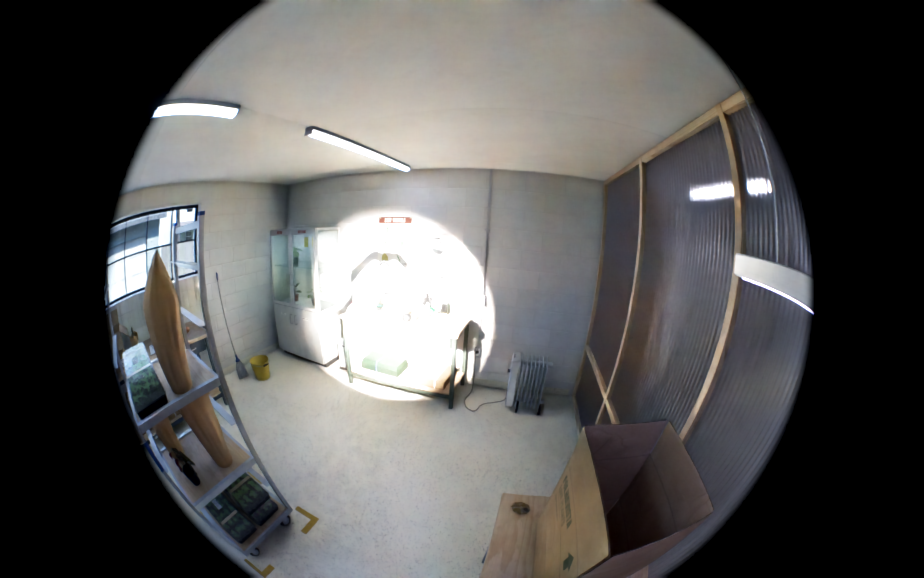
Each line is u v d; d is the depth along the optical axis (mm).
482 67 767
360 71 756
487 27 497
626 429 563
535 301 2876
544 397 2988
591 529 313
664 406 1339
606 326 2471
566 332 2857
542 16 392
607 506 636
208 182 1924
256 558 480
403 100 1094
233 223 2511
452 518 1394
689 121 662
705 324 2359
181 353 598
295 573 554
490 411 2728
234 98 612
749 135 375
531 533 643
